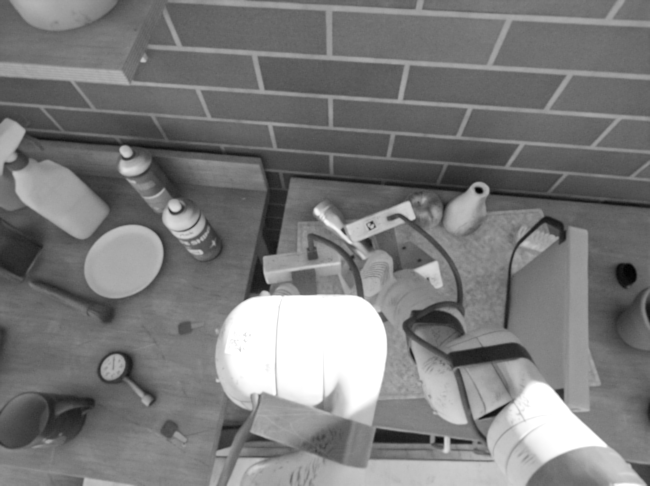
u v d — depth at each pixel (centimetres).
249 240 81.5
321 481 19.0
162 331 73.9
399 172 79.0
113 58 36.9
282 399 20.7
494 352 34.2
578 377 45.2
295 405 20.5
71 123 77.5
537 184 77.1
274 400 20.8
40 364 71.9
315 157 77.9
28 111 75.6
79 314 75.8
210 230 73.0
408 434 141.6
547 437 26.7
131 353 72.3
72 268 80.0
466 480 73.4
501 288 70.9
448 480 73.5
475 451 74.3
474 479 73.5
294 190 81.7
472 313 69.2
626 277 69.7
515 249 71.0
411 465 74.7
